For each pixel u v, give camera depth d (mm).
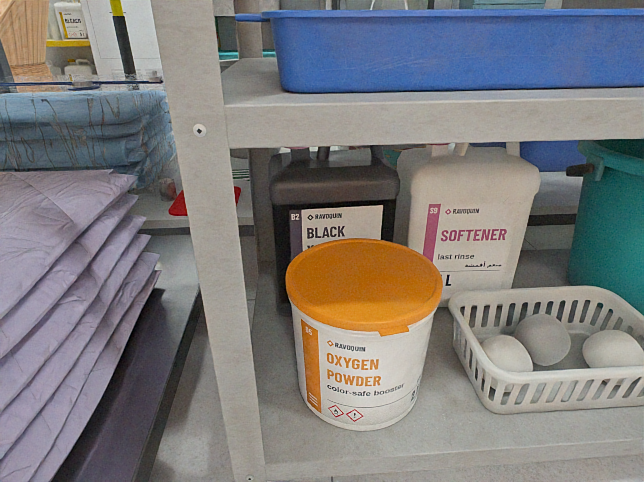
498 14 282
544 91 314
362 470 466
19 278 318
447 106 282
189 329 555
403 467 468
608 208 624
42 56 2361
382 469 467
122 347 480
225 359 372
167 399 455
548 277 777
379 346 417
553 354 539
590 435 479
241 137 282
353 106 278
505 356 503
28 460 320
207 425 634
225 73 448
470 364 575
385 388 452
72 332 395
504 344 512
